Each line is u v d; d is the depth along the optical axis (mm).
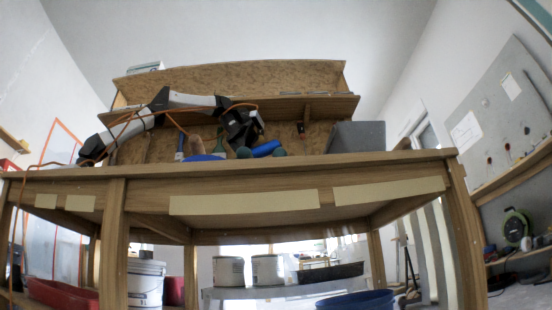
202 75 1199
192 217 740
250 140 855
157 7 1943
